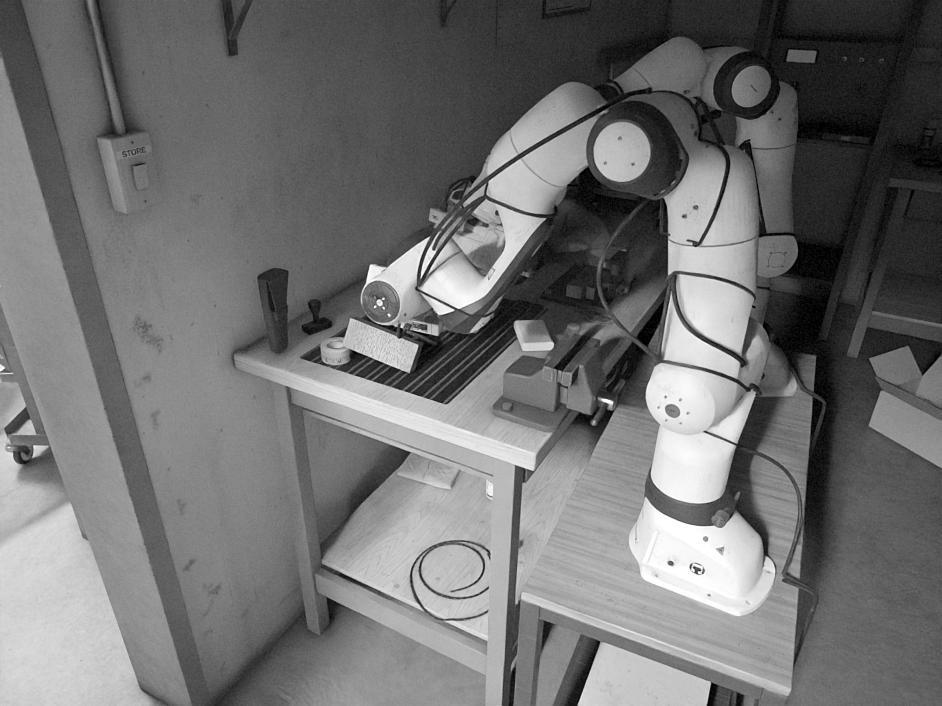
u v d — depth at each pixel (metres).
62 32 1.023
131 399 1.292
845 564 2.160
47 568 2.123
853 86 3.206
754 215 0.856
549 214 0.994
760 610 1.034
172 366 1.357
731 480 1.293
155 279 1.273
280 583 1.858
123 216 1.185
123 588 1.552
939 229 3.453
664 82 1.249
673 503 1.037
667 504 1.044
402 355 1.396
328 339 1.475
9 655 1.858
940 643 1.911
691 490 1.019
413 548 1.869
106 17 1.075
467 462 1.361
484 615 1.679
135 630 1.626
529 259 1.041
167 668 1.629
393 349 1.399
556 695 1.620
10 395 2.958
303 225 1.586
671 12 3.623
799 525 1.089
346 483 2.023
